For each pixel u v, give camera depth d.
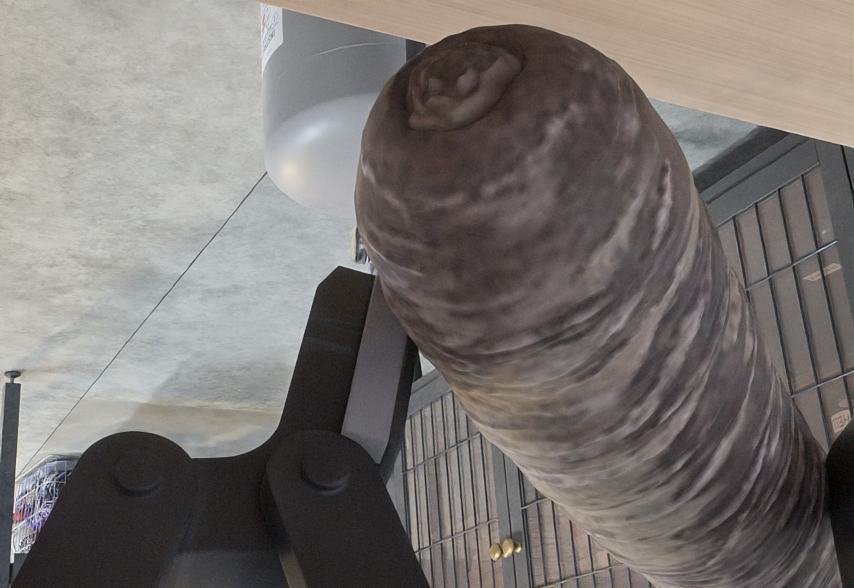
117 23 1.796
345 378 0.144
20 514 4.117
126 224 2.418
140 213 2.378
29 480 4.056
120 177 2.236
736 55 0.402
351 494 0.125
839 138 0.463
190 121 2.071
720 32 0.389
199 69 1.926
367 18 0.367
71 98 1.975
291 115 0.939
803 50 0.402
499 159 0.117
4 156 2.132
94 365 3.172
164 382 3.344
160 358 3.161
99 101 1.990
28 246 2.477
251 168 2.243
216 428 3.798
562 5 0.368
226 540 0.123
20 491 4.346
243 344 3.112
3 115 2.007
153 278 2.677
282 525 0.121
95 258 2.556
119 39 1.834
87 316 2.853
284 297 2.838
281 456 0.126
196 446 3.974
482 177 0.117
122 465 0.118
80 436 3.765
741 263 1.934
